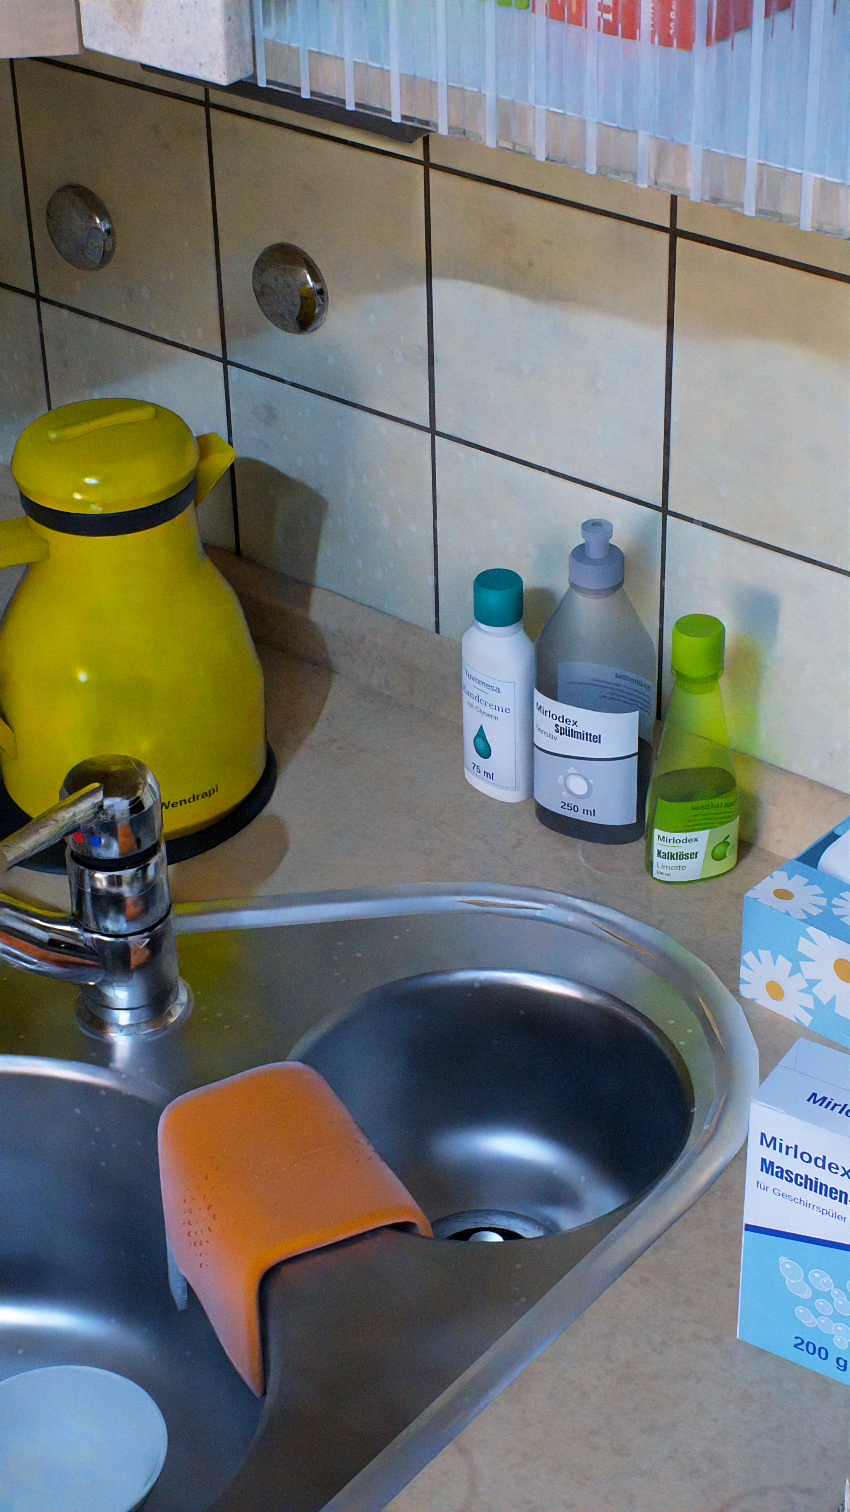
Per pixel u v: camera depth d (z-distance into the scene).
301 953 1.408
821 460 1.354
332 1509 1.094
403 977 1.390
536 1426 1.129
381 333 1.510
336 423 1.566
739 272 1.334
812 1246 1.114
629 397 1.416
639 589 1.473
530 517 1.501
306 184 1.495
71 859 1.312
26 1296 1.414
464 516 1.533
